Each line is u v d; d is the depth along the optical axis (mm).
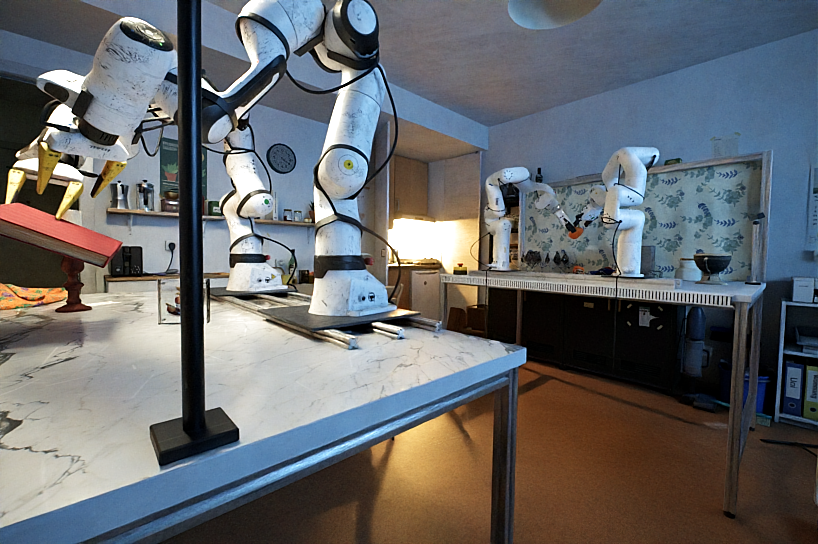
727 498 1333
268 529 1254
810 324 2236
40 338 660
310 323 711
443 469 1624
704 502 1415
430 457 1720
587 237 2724
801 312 2264
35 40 1992
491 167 4017
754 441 1892
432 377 481
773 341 2377
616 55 2551
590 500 1424
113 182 2258
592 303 2895
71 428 328
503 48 2489
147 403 385
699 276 2031
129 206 2319
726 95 2528
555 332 3130
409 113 3187
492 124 3943
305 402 395
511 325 3455
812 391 2026
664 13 2098
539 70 2778
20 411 360
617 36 2329
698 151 2654
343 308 803
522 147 3728
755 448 1822
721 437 1934
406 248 4874
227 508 306
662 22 2180
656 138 2849
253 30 681
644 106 2906
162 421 345
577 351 3001
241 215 1326
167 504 267
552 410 2262
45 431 321
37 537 219
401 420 457
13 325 770
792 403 2086
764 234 1965
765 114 2383
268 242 2962
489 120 3827
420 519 1313
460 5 2064
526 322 3337
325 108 2932
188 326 300
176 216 2389
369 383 456
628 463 1684
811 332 2226
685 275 2050
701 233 2206
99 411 364
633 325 2679
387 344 655
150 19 1872
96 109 560
